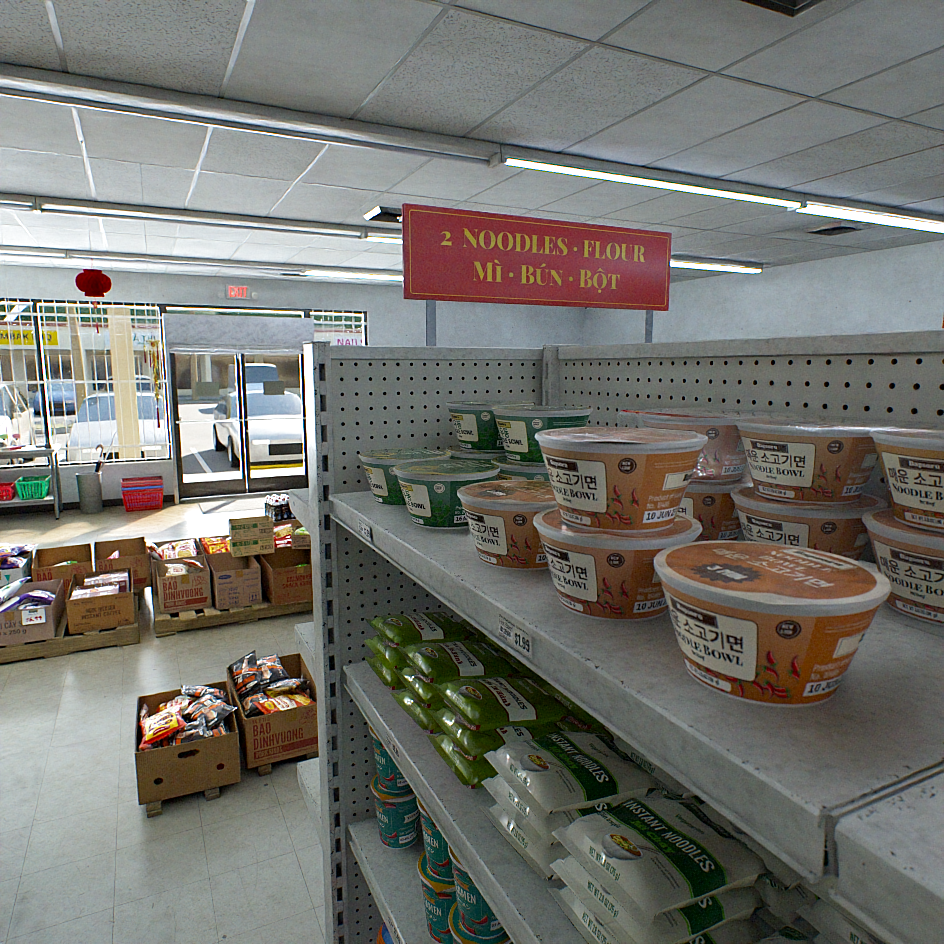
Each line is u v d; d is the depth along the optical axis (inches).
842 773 13.79
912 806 12.75
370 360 45.86
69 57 105.22
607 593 21.66
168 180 174.28
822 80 113.90
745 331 341.46
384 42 100.41
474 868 29.14
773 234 246.08
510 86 116.15
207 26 95.69
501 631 23.89
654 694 17.12
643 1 89.27
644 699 16.93
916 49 102.82
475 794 32.31
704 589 16.15
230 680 131.59
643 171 162.66
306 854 99.93
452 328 421.30
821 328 303.71
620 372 43.89
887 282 275.91
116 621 174.61
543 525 22.63
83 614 170.90
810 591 15.90
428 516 34.60
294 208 204.97
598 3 89.72
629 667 18.67
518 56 104.94
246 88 116.88
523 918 25.03
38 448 317.16
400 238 252.94
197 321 347.89
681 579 16.85
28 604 182.34
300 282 377.27
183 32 97.37
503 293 49.81
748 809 14.39
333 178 172.65
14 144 146.18
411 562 31.89
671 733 16.41
